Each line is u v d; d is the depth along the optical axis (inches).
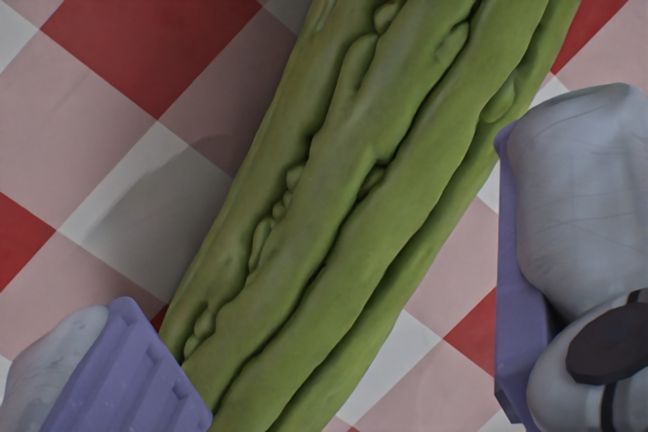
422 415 9.89
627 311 2.65
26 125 7.69
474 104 6.86
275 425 7.92
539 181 3.49
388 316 7.63
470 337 9.64
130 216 8.23
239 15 7.77
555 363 2.67
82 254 8.25
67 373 4.20
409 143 6.98
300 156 7.33
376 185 7.15
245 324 7.56
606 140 3.57
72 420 4.01
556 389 2.58
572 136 3.62
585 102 3.78
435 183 7.08
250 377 7.64
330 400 7.88
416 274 7.52
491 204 9.08
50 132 7.76
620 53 8.78
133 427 4.25
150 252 8.41
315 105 7.16
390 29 6.79
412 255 7.43
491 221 9.15
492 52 6.70
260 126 7.68
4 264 8.11
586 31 8.61
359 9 6.91
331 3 7.14
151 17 7.60
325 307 7.37
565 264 3.02
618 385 2.48
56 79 7.60
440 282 9.28
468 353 9.71
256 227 7.57
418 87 6.80
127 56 7.68
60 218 8.07
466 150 7.06
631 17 8.66
